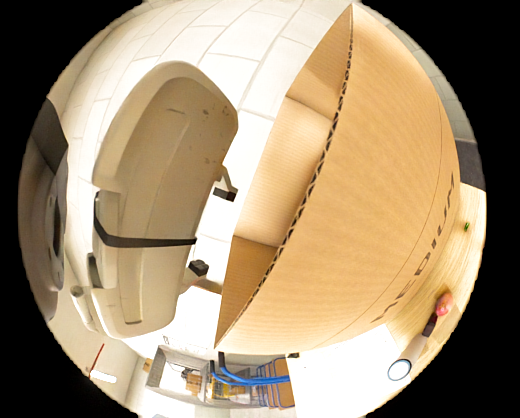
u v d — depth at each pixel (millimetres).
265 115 338
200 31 195
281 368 700
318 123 242
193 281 120
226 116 74
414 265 63
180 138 58
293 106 230
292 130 248
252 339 72
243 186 395
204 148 72
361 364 126
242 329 65
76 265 495
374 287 60
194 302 460
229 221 424
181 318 589
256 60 273
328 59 81
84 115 223
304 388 192
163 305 79
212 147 77
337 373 162
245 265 238
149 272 64
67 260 474
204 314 486
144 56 201
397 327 117
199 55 249
